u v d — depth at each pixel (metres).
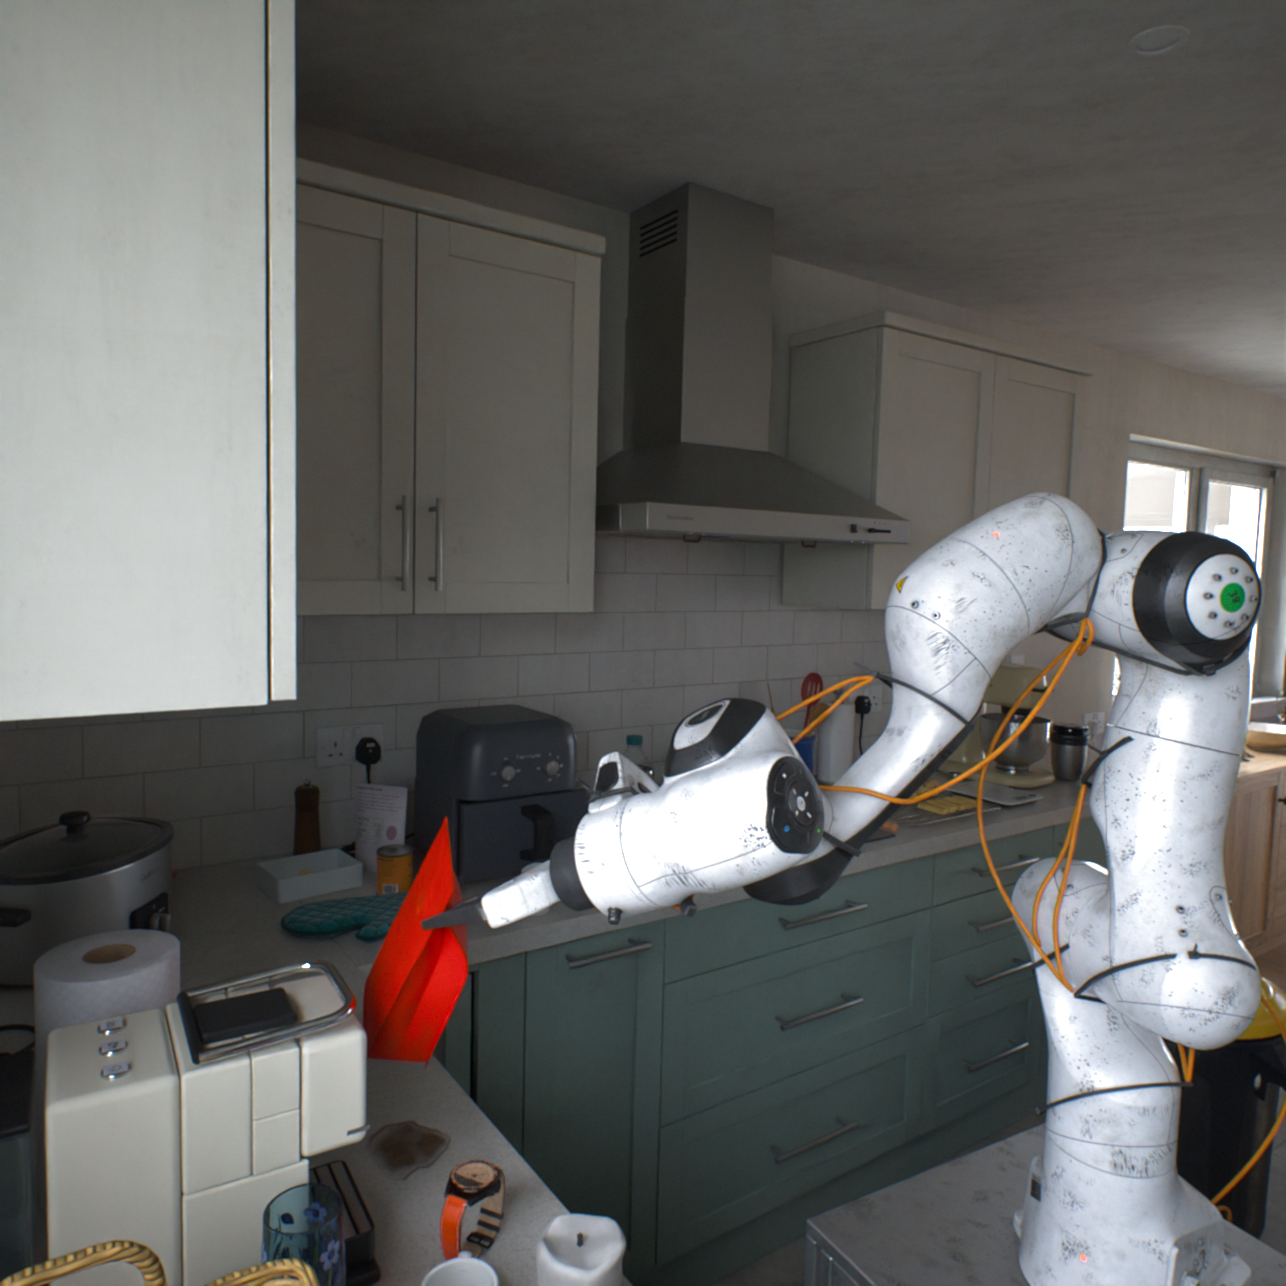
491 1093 1.595
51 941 1.308
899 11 1.448
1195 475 4.235
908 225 2.343
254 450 0.626
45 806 1.701
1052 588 0.759
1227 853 3.526
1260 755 3.912
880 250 2.532
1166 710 0.817
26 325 0.550
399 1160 0.967
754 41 1.541
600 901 0.706
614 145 1.937
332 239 1.587
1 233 0.539
